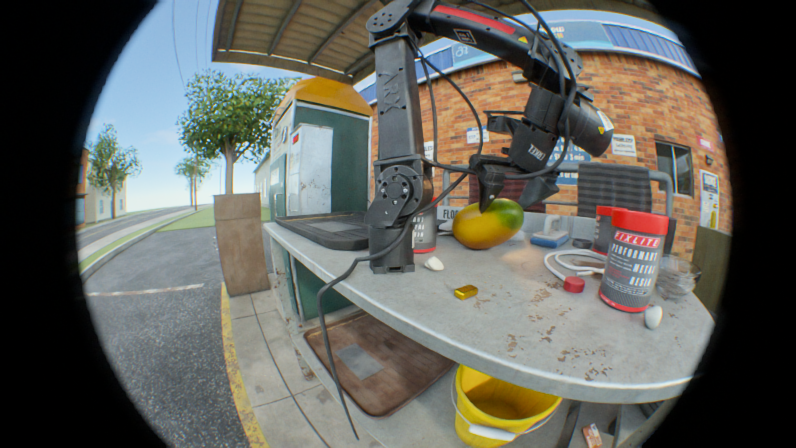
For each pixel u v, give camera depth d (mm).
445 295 197
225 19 713
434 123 277
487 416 214
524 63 189
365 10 1264
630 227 105
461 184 3443
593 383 54
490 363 104
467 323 146
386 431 329
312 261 291
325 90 938
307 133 758
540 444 193
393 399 445
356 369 563
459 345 122
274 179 1073
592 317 115
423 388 476
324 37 1613
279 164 969
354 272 256
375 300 186
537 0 760
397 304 180
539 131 192
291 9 978
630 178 436
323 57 2023
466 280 232
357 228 552
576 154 2069
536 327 126
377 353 659
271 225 613
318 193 833
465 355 117
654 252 81
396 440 300
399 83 224
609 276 129
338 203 1109
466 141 3282
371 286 217
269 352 862
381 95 234
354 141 1137
